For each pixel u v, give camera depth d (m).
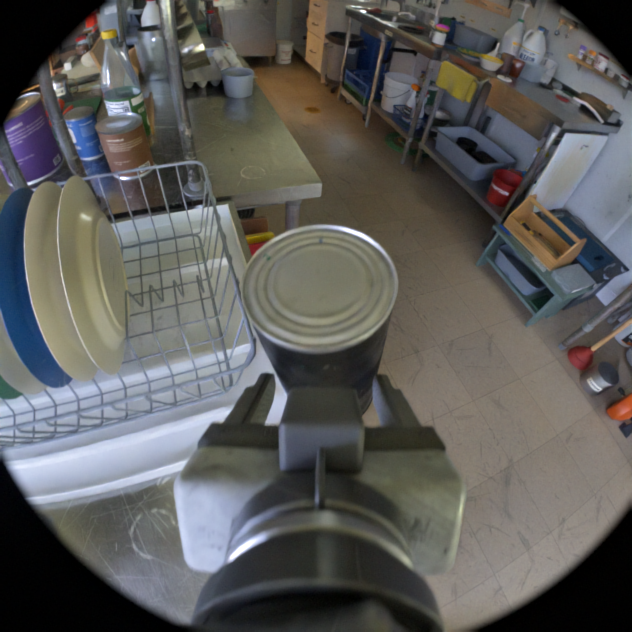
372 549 0.074
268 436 0.143
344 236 0.226
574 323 1.774
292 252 0.219
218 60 1.142
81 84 1.014
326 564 0.067
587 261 1.607
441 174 2.611
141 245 0.542
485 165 1.987
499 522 1.101
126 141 0.638
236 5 3.113
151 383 0.417
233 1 3.069
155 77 1.116
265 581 0.063
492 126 2.395
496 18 2.045
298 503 0.092
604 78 1.531
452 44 2.167
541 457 1.272
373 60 3.244
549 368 1.560
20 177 0.452
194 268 0.543
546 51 1.808
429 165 2.680
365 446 0.137
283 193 0.757
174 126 0.878
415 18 2.723
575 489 1.192
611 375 1.412
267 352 0.222
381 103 2.721
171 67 0.493
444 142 2.223
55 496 0.298
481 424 1.343
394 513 0.102
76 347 0.303
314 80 3.672
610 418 1.414
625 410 1.304
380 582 0.065
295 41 4.226
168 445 0.373
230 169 0.768
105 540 0.306
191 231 0.561
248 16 3.244
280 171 0.786
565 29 1.617
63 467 0.332
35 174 0.655
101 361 0.303
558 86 1.746
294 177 0.777
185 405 0.386
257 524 0.092
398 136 2.936
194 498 0.108
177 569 0.303
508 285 1.895
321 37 3.303
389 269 0.208
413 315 1.666
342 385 0.230
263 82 3.459
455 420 1.342
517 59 1.850
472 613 0.894
